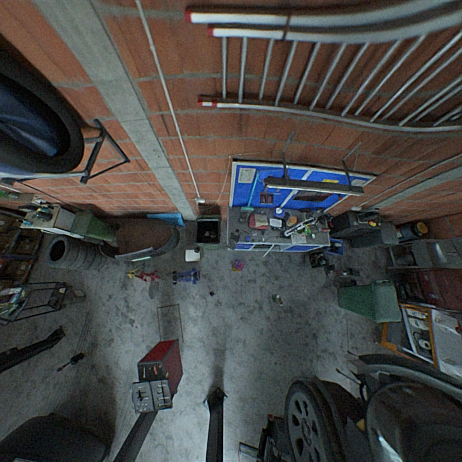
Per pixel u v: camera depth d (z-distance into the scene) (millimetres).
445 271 2299
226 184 2050
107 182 1985
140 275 2911
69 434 1954
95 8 584
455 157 1236
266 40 650
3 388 2491
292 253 3295
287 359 2711
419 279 2472
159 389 1749
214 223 2698
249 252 3296
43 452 1820
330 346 2758
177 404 2462
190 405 2464
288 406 1305
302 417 1121
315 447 939
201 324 2894
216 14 531
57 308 2729
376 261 3243
